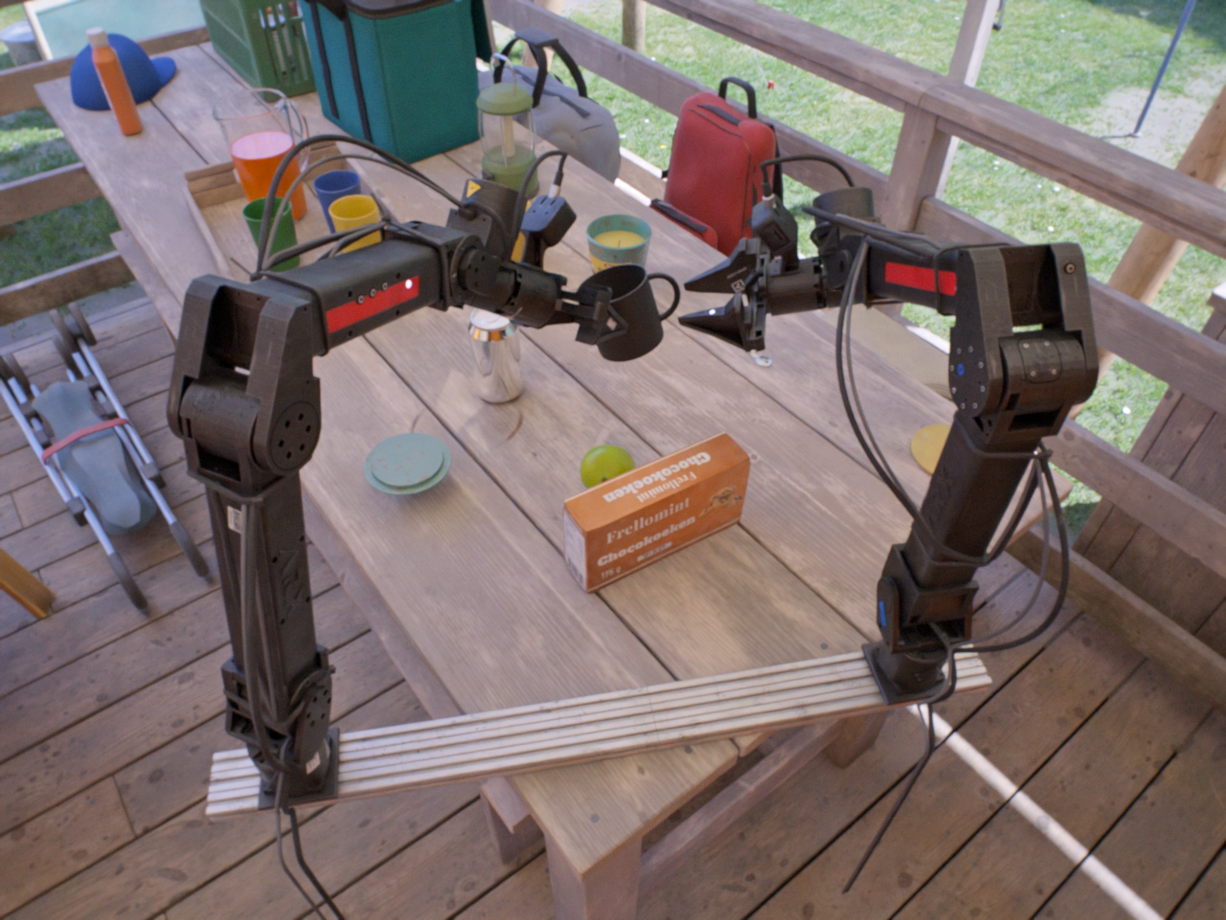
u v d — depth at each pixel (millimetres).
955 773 1605
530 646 913
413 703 1698
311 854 1490
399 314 685
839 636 924
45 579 1897
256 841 1504
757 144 1620
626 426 1153
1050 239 2931
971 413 613
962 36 2682
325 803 785
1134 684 1737
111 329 2542
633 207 1559
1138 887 1458
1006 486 671
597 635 924
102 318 2581
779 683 861
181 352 567
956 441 670
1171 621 1597
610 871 1052
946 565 733
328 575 1915
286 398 559
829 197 875
